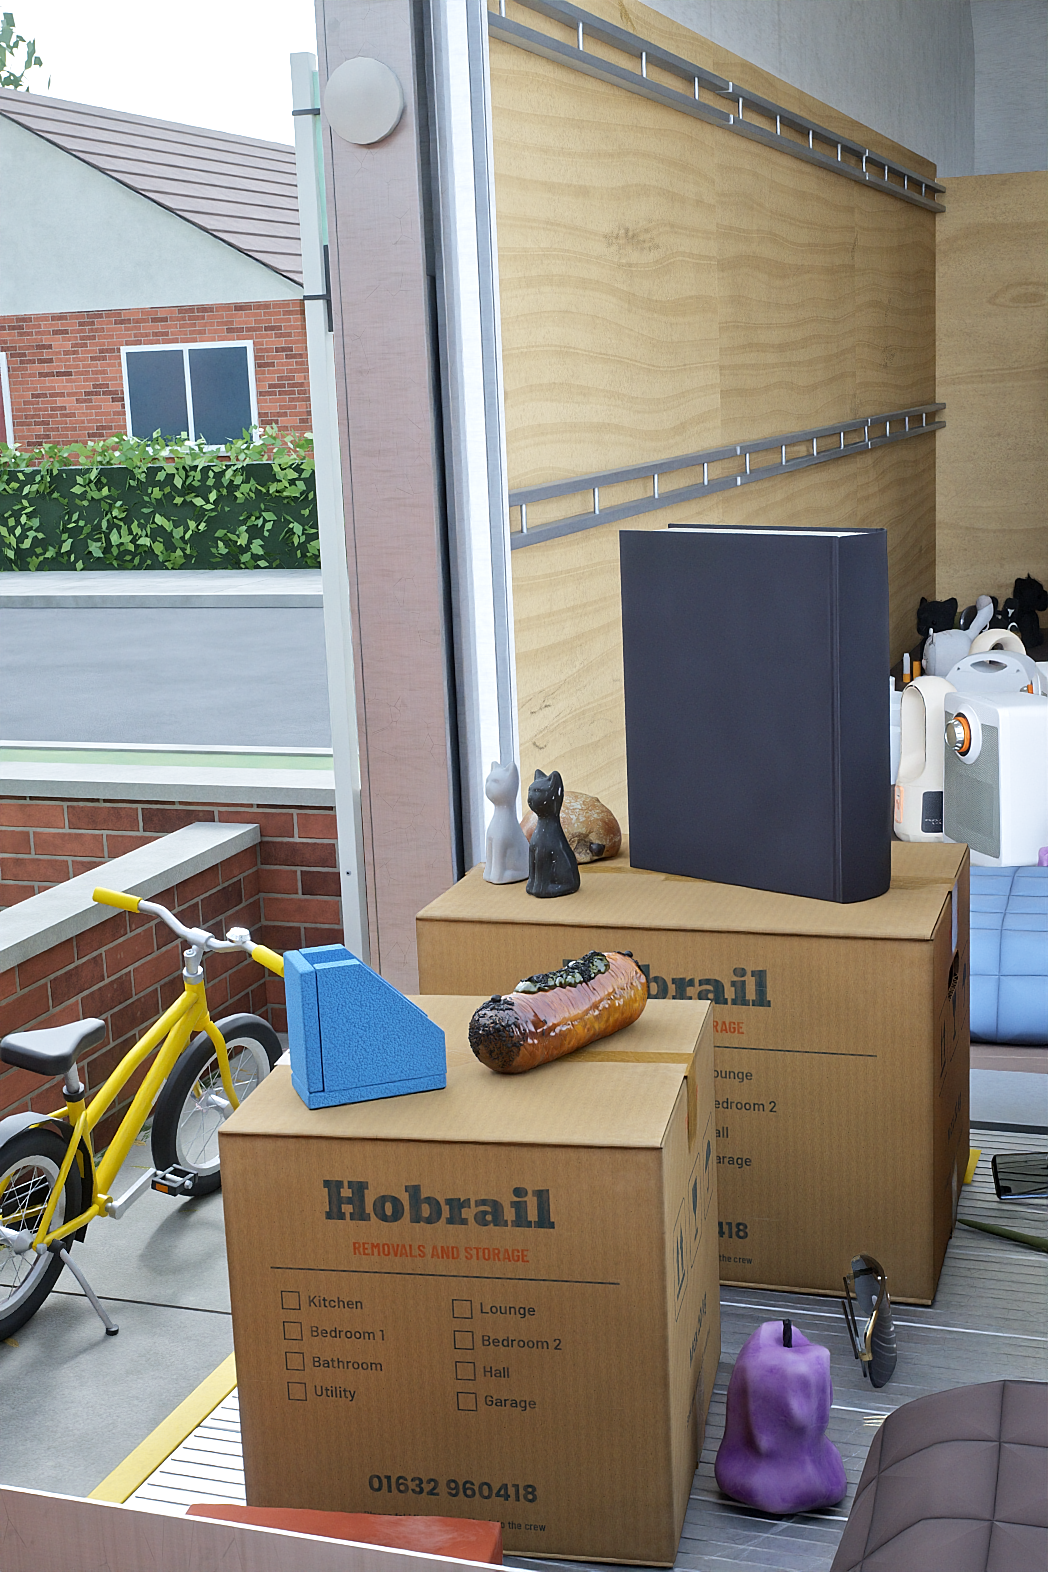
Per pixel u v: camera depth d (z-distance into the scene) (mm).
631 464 3014
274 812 5218
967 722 3144
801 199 4085
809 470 4234
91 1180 3826
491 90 2422
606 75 2776
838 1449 1525
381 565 2158
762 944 1722
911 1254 1740
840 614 1730
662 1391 1356
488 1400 1382
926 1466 1290
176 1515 1024
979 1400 1359
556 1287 1355
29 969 4276
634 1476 1373
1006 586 5934
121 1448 3292
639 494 3058
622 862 1966
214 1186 4298
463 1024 1579
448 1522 1330
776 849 1821
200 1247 4045
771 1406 1430
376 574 2162
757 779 1821
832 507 4479
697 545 1820
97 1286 3889
